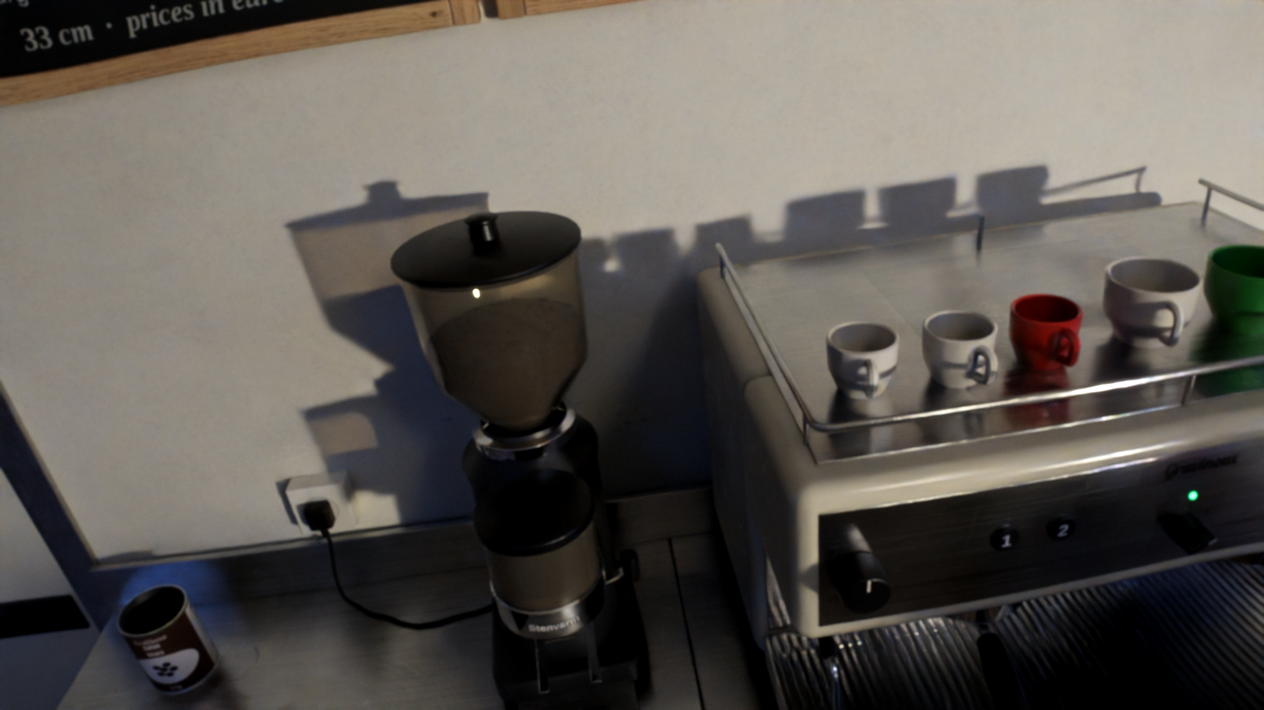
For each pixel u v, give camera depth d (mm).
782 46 968
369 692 1082
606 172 1022
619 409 1190
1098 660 891
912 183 1063
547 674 946
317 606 1238
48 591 1337
